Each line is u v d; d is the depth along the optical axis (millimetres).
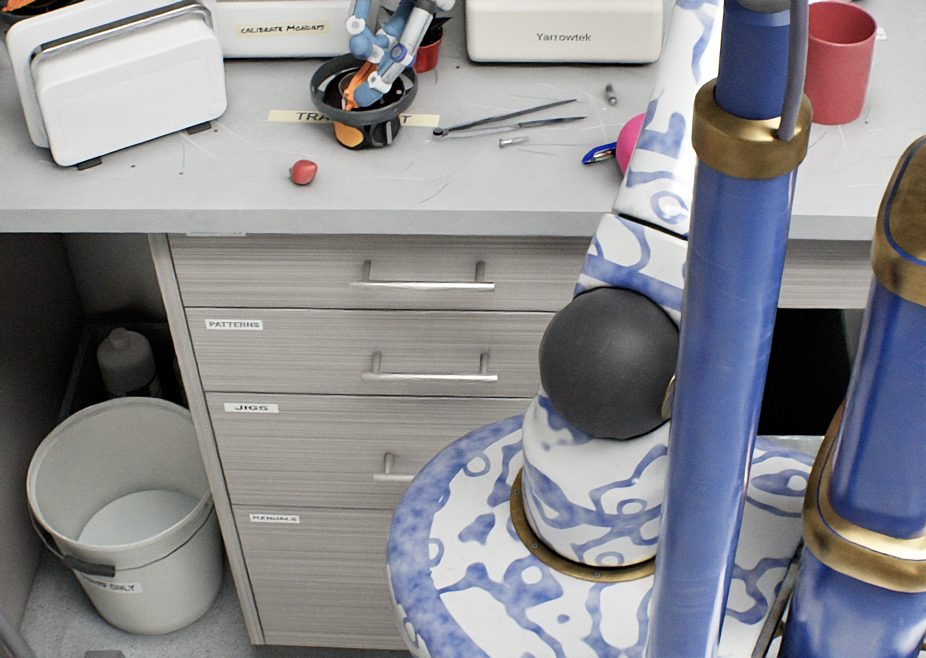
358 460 1670
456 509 1213
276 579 1849
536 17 1463
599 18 1459
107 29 1345
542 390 1122
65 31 1357
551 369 1063
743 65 656
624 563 1150
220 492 1729
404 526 1210
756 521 1188
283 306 1504
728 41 655
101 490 2150
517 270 1449
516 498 1212
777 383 2224
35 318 2181
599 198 1364
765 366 797
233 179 1407
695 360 789
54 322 2268
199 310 1516
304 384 1586
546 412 1120
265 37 1511
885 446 918
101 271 2350
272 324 1524
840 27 1436
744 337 766
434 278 1464
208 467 1698
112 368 2215
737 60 656
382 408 1605
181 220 1389
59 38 1337
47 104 1352
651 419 1057
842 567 983
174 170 1421
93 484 2133
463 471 1243
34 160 1445
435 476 1244
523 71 1514
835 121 1426
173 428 2093
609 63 1519
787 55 652
